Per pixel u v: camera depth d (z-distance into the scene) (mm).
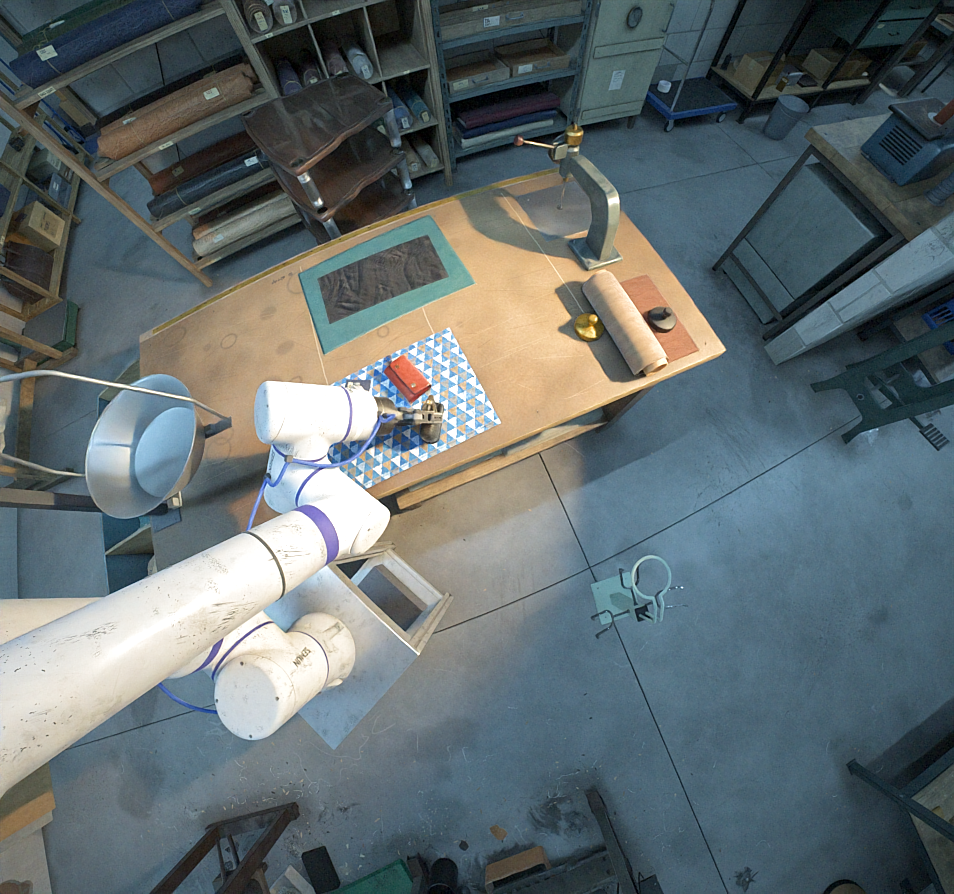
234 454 786
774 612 1364
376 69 1396
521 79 1723
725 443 1587
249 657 520
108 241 2285
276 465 523
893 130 890
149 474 534
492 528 1548
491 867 1138
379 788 1260
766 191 2045
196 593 276
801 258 1363
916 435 1532
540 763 1265
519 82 1729
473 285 872
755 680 1293
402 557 1532
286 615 795
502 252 898
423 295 870
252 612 329
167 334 903
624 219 919
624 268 869
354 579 1382
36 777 1229
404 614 1236
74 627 199
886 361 1232
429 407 713
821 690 1253
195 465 513
